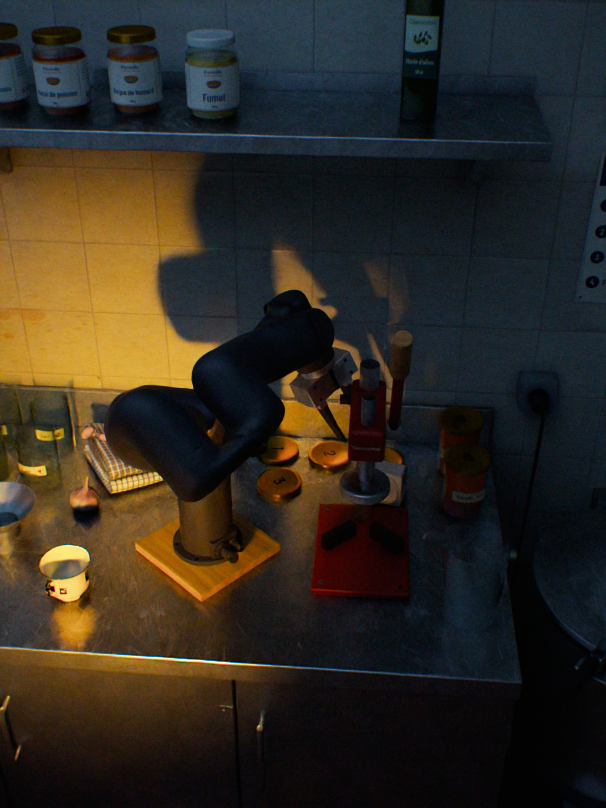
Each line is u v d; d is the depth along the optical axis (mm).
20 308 1958
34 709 1646
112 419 1275
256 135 1459
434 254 1815
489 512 1834
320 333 1483
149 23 1636
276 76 1661
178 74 1674
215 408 1312
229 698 1587
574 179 1714
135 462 1345
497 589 1659
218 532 1671
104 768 1716
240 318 1925
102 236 1856
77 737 1677
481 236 1787
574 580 1757
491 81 1633
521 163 1708
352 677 1514
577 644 1662
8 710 1654
